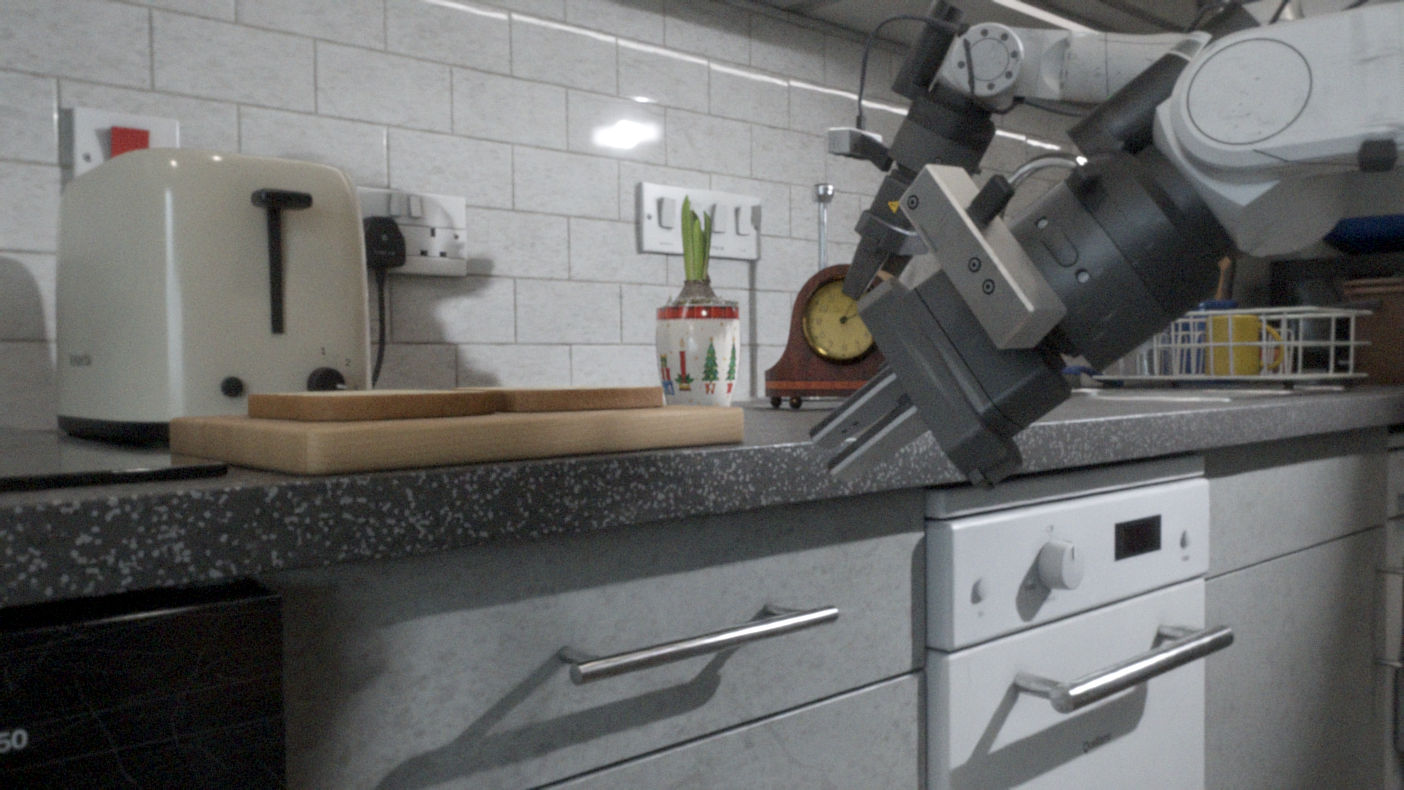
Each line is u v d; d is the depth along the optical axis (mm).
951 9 1063
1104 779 1004
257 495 466
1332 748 1427
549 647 614
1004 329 470
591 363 1330
